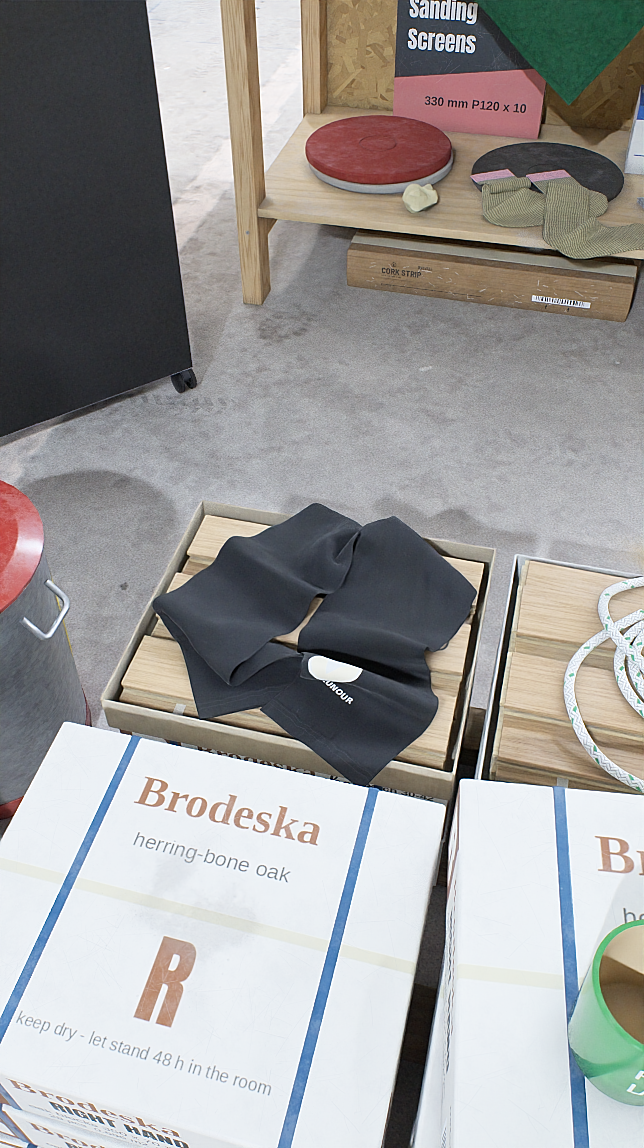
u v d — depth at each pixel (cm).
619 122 222.1
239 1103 68.7
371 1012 72.9
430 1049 71.3
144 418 185.6
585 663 101.4
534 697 96.6
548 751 93.9
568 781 93.3
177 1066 70.5
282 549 115.5
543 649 102.8
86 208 153.6
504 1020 61.9
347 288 217.9
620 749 93.9
